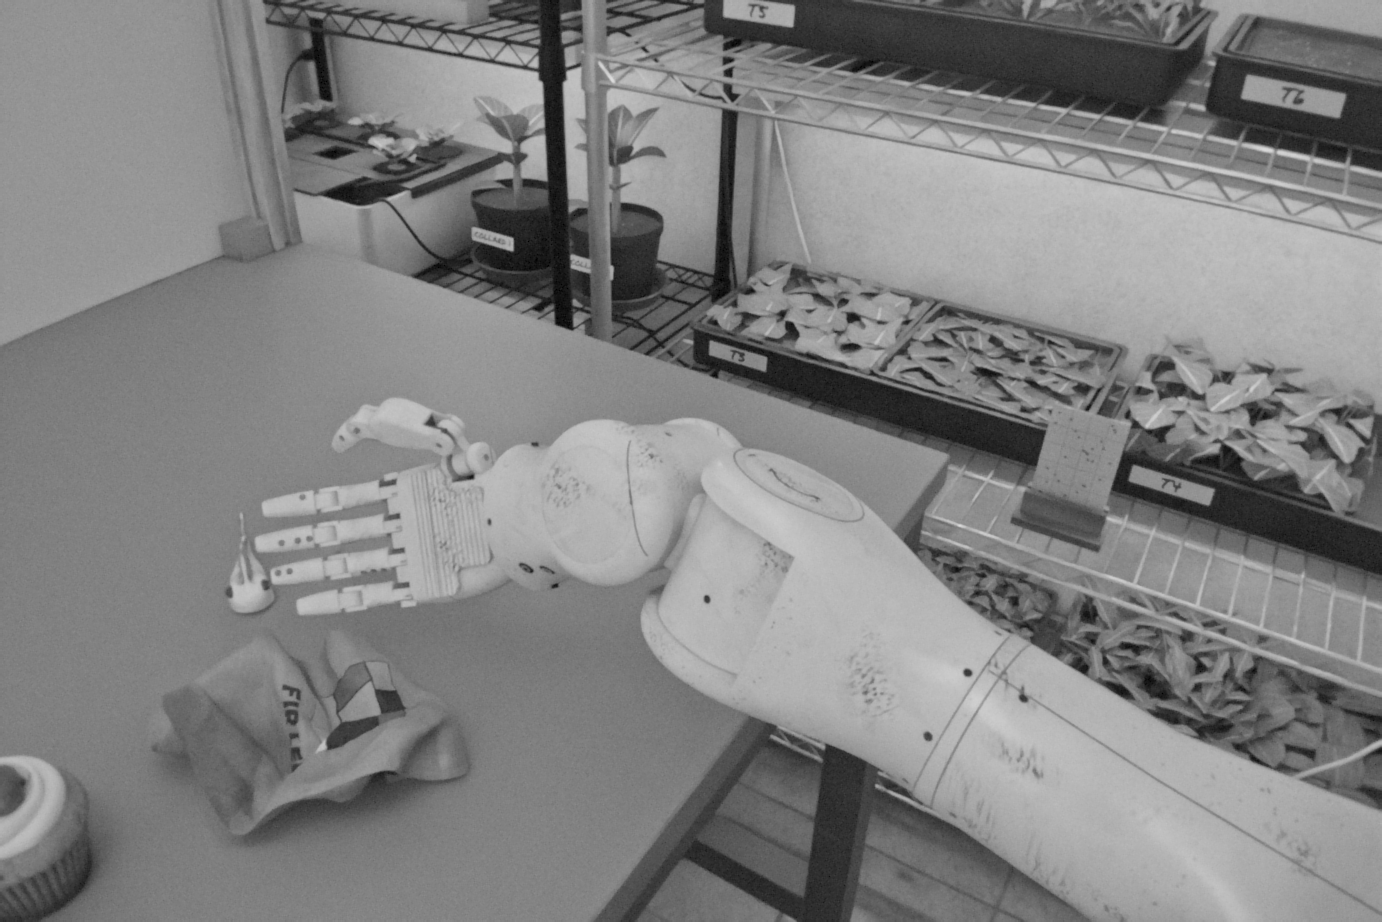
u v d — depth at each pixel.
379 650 0.670
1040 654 0.429
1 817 0.477
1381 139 0.947
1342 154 1.076
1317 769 1.303
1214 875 0.362
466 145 1.815
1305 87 0.960
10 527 0.760
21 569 0.722
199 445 0.858
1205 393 1.306
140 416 0.893
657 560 0.477
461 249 1.790
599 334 1.336
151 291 1.097
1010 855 0.410
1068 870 0.391
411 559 0.601
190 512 0.783
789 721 0.449
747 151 1.648
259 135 1.124
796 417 0.927
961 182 1.497
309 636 0.678
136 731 0.607
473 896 0.528
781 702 0.444
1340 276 1.301
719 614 0.458
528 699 0.639
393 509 0.615
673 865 0.629
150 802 0.566
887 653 0.423
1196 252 1.380
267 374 0.959
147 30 1.016
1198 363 1.363
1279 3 1.198
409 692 0.622
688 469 0.491
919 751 0.417
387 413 0.562
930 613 0.430
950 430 1.328
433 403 0.926
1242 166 1.098
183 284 1.113
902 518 0.809
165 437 0.867
